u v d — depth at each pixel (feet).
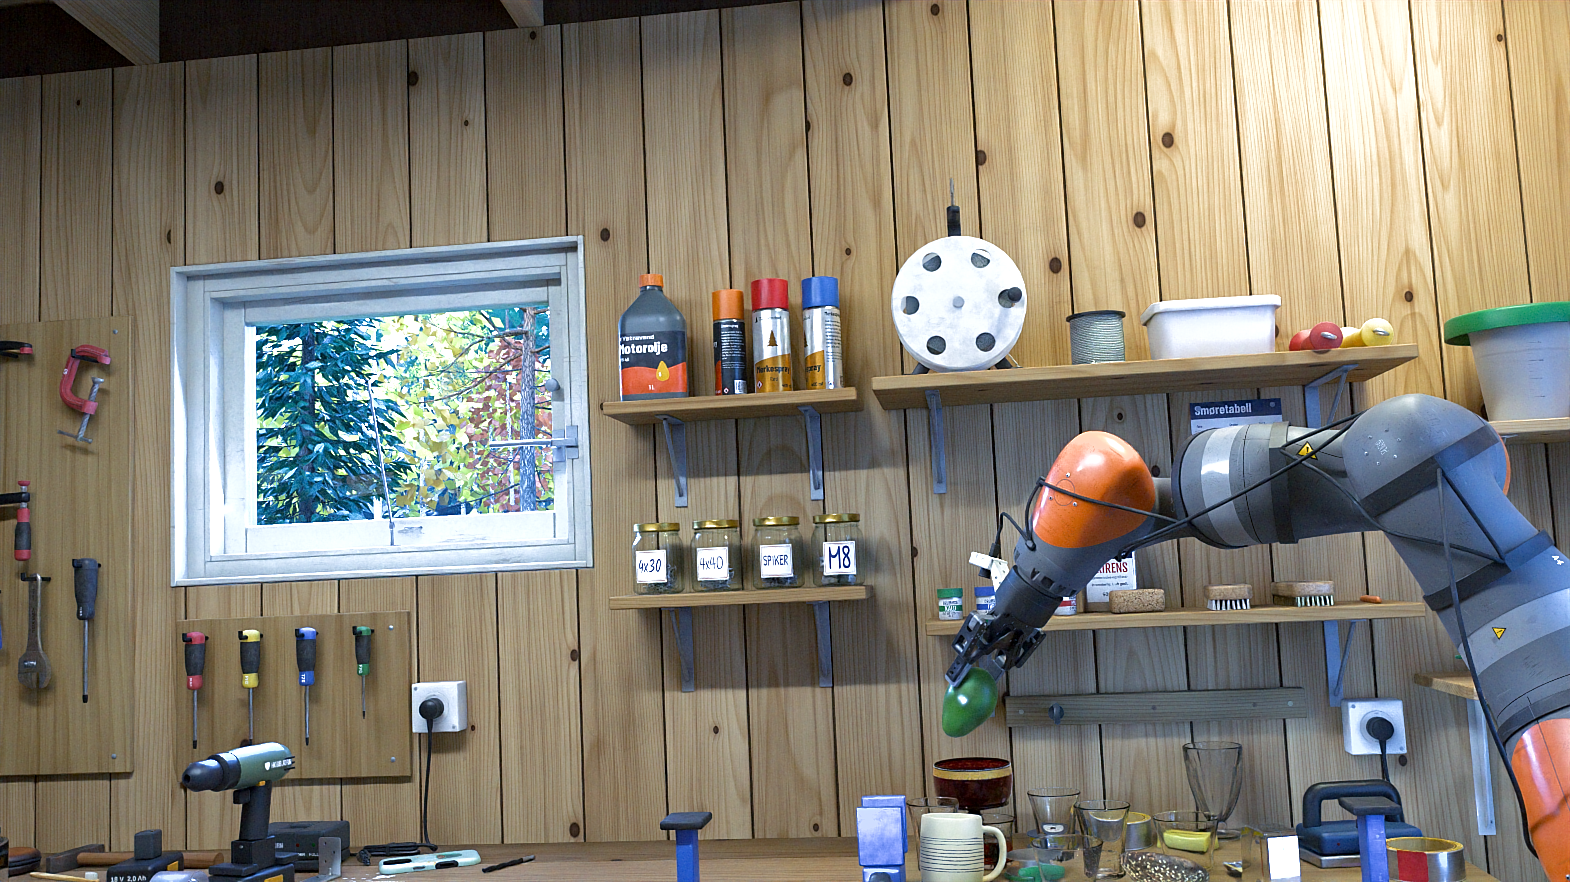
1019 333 7.280
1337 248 7.452
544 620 7.823
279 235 8.250
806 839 7.435
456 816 7.786
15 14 8.641
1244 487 4.809
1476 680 3.804
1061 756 7.383
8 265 8.469
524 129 8.108
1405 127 7.447
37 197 8.486
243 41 8.418
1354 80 7.505
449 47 8.217
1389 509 4.311
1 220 8.504
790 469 7.718
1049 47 7.741
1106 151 7.648
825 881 6.415
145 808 8.035
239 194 8.308
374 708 7.852
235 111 8.361
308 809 7.903
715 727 7.640
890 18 7.878
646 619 7.748
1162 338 6.918
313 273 8.329
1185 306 6.861
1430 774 7.134
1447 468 4.194
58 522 8.211
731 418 7.746
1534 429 6.413
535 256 8.154
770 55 7.953
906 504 7.615
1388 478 4.296
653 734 7.683
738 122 7.941
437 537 8.250
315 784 7.912
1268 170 7.522
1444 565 4.227
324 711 7.889
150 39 8.399
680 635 7.699
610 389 7.896
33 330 8.347
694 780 7.629
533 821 7.726
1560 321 6.501
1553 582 4.102
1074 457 5.352
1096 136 7.663
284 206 8.262
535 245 8.050
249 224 8.282
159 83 8.447
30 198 8.491
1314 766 7.211
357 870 7.148
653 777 7.662
